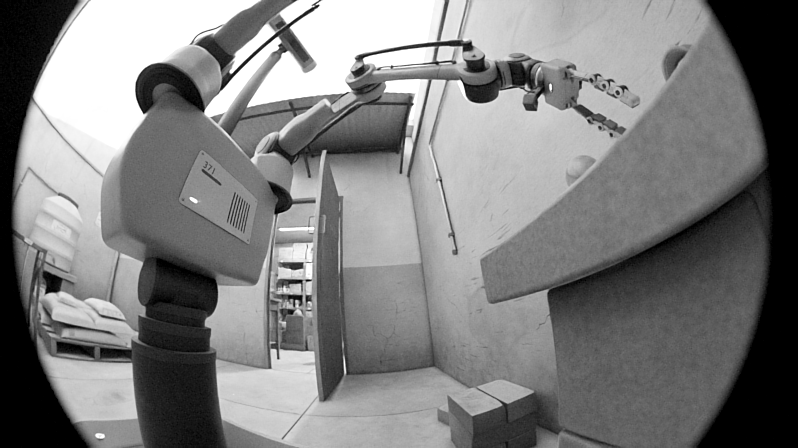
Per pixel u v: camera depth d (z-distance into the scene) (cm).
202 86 23.2
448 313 152.7
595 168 8.8
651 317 6.1
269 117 200.2
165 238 17.9
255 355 169.1
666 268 5.6
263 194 43.6
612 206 7.8
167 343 16.1
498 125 81.1
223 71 29.8
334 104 58.4
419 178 231.3
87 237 108.7
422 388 122.6
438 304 177.9
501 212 86.3
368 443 55.1
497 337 84.5
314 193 264.7
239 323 182.0
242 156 35.7
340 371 159.0
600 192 8.6
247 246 35.7
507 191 80.8
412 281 225.4
